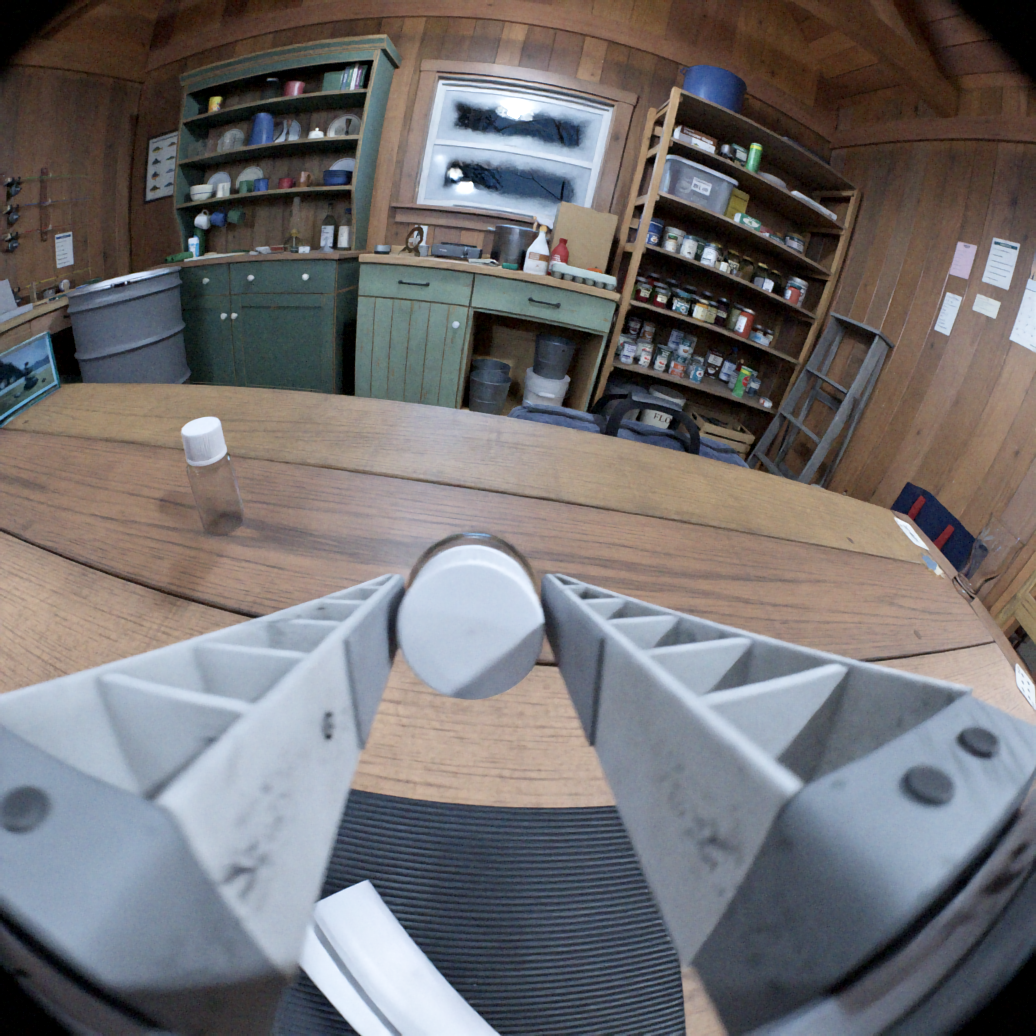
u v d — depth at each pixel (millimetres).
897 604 358
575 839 156
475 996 88
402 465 392
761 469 2319
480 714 208
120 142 1040
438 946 106
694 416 2493
